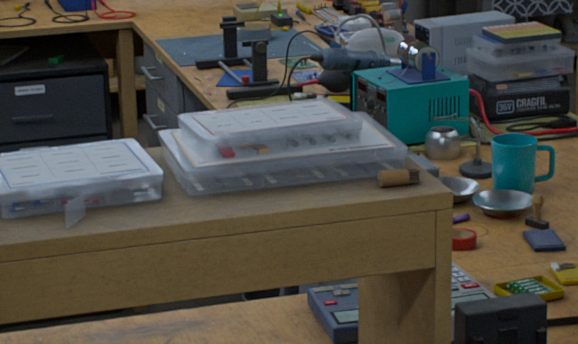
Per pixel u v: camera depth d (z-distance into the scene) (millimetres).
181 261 1415
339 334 2035
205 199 1468
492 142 2612
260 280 1444
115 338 2085
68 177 1452
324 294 2143
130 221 1411
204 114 1559
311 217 1440
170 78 3764
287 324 2118
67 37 4463
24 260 1372
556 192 2640
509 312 1680
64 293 1391
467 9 7100
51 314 1394
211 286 1431
